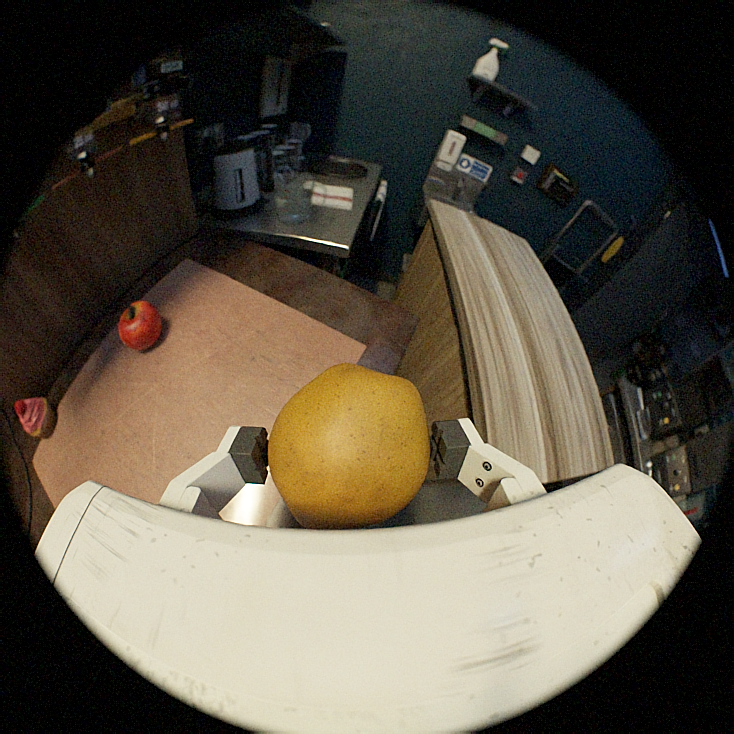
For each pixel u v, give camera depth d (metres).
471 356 0.562
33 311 0.120
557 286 1.552
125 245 0.251
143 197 0.230
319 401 0.076
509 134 0.760
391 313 0.391
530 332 0.646
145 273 0.327
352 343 0.346
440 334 0.815
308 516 0.076
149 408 0.236
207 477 0.065
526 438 0.467
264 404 0.279
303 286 0.380
